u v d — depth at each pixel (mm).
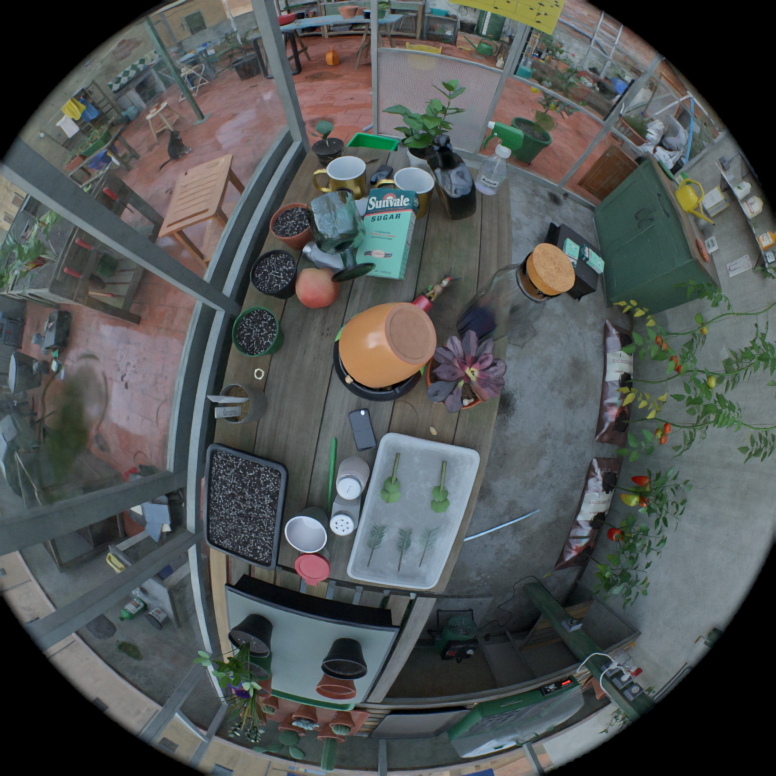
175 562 1082
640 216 834
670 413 904
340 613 419
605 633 648
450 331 507
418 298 480
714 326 566
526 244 1362
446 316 509
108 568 827
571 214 1390
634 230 917
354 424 479
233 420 445
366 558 470
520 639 1092
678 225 550
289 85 356
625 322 1323
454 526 456
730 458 366
